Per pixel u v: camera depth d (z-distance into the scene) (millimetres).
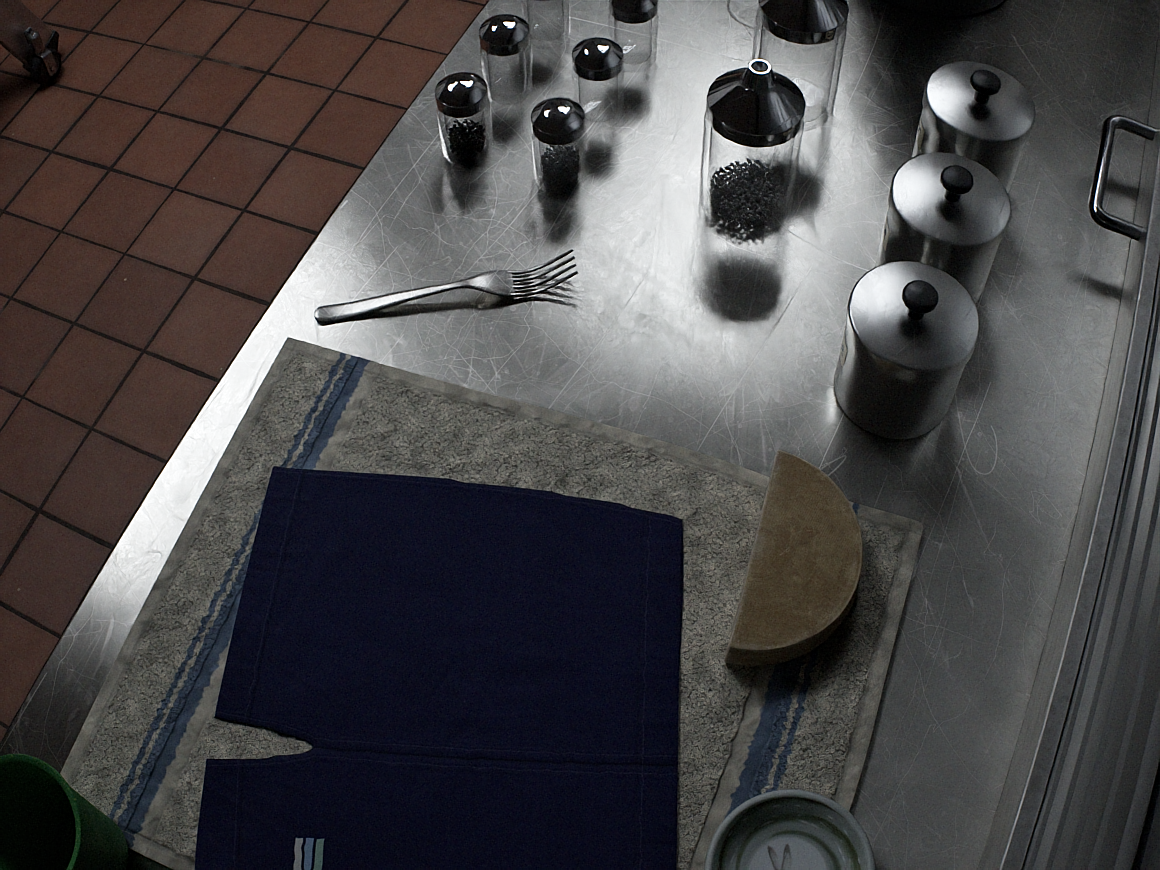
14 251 2155
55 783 650
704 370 879
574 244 941
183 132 2292
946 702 747
